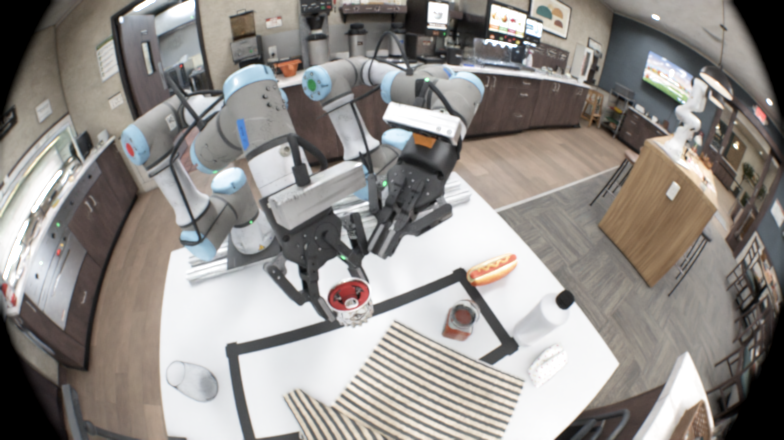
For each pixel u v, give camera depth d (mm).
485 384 401
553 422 313
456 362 441
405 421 354
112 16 610
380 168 543
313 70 425
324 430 331
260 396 365
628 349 920
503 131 2863
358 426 338
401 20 2056
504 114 2558
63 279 542
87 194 984
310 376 413
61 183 699
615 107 3305
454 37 2356
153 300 1120
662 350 812
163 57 2946
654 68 2175
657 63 2055
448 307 537
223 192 465
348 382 410
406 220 303
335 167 228
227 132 220
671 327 905
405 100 374
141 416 529
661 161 1001
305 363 433
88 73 772
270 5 1510
